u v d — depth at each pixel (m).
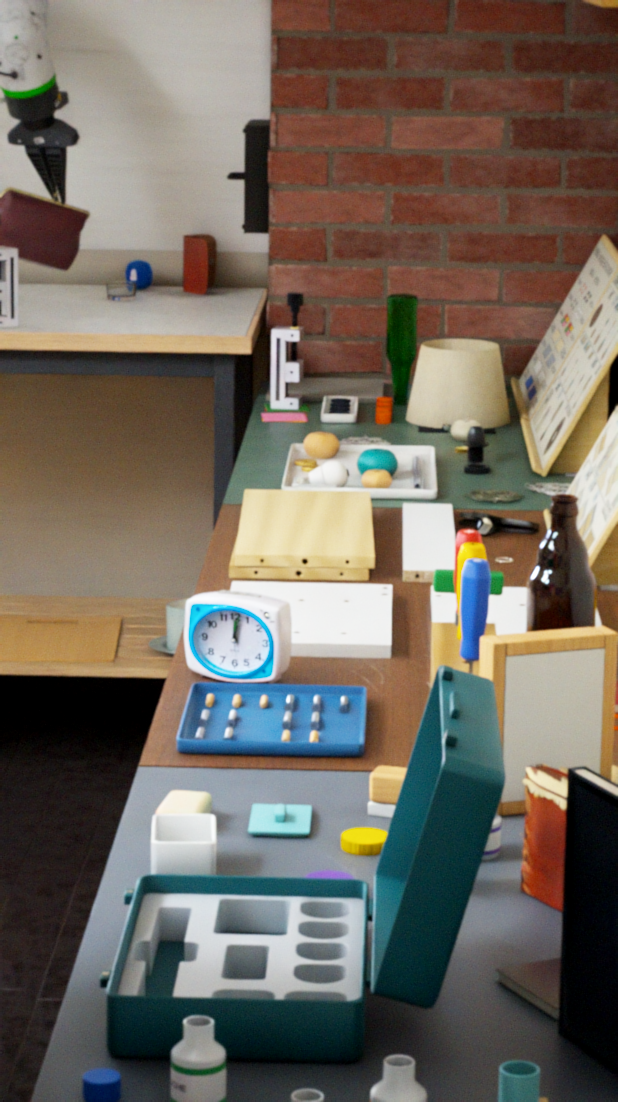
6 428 5.595
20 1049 3.924
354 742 2.788
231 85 5.273
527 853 2.355
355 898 2.245
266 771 2.700
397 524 3.857
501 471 4.257
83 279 5.523
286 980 2.066
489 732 2.040
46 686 5.701
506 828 2.537
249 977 2.146
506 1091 1.615
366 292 5.076
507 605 3.326
